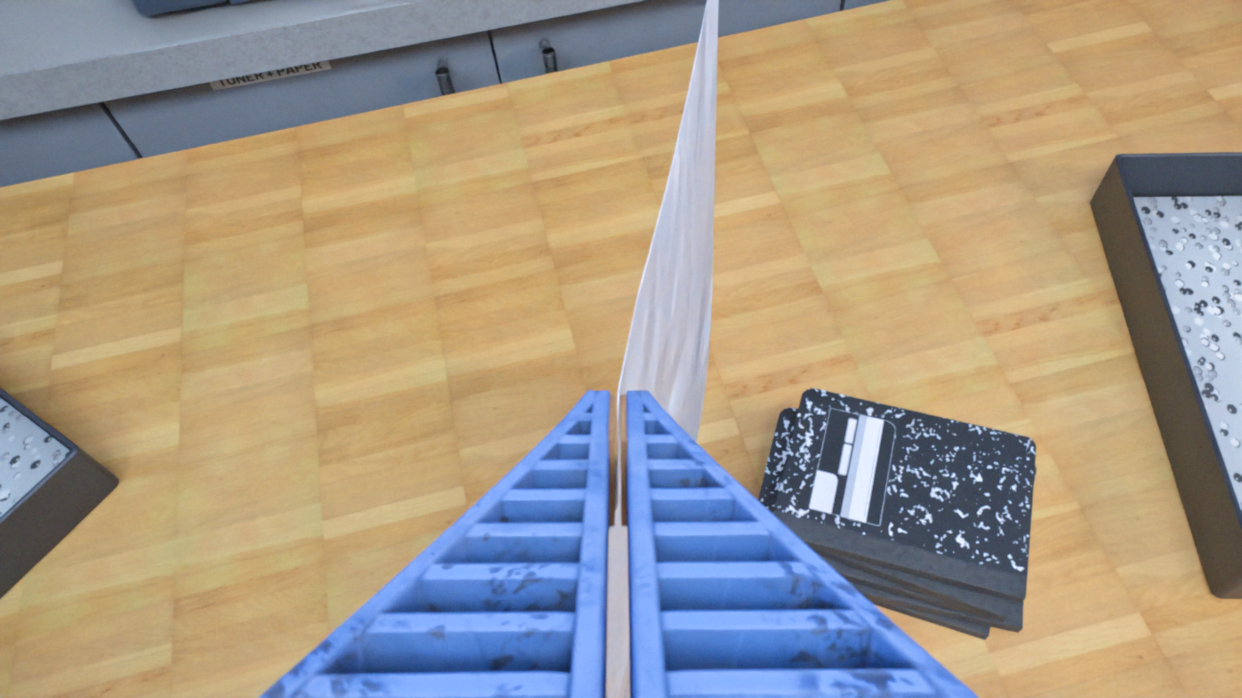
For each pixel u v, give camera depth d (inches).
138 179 24.63
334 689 3.21
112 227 23.72
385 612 3.71
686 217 9.28
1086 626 16.97
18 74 27.39
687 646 3.61
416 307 21.81
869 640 3.62
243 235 23.34
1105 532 17.92
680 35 33.18
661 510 4.74
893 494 16.91
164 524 19.07
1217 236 21.34
